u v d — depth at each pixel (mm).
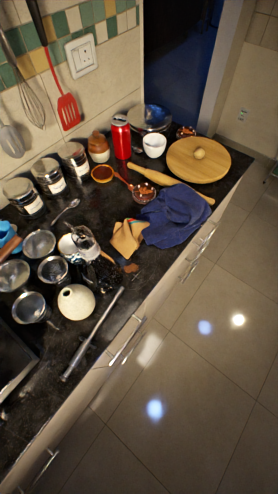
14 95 591
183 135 900
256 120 1855
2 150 644
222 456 1087
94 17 644
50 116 704
